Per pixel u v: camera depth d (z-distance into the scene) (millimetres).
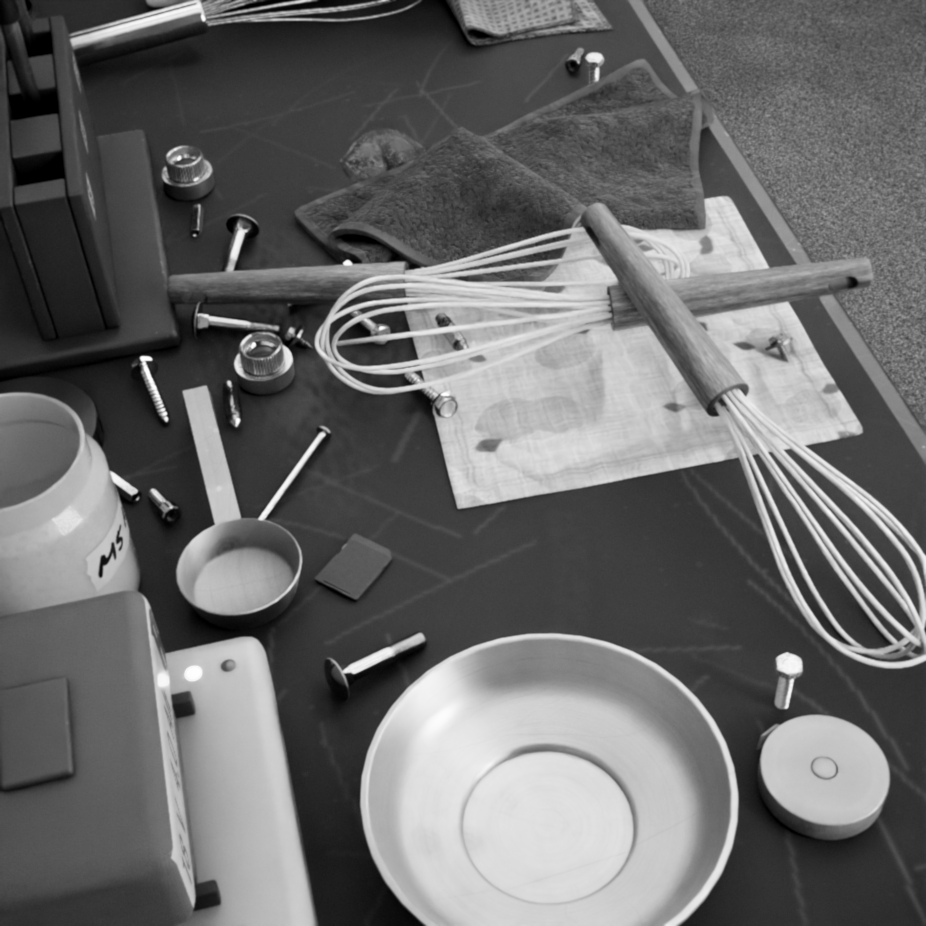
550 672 607
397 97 941
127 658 510
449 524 689
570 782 588
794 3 2765
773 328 772
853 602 648
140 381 766
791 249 825
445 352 770
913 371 2066
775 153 2438
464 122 919
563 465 711
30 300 752
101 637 517
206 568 671
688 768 578
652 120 868
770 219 845
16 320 785
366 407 746
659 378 748
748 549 671
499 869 564
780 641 635
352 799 590
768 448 713
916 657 609
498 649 601
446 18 1006
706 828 556
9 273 813
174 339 777
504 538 682
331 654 640
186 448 731
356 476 713
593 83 919
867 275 717
